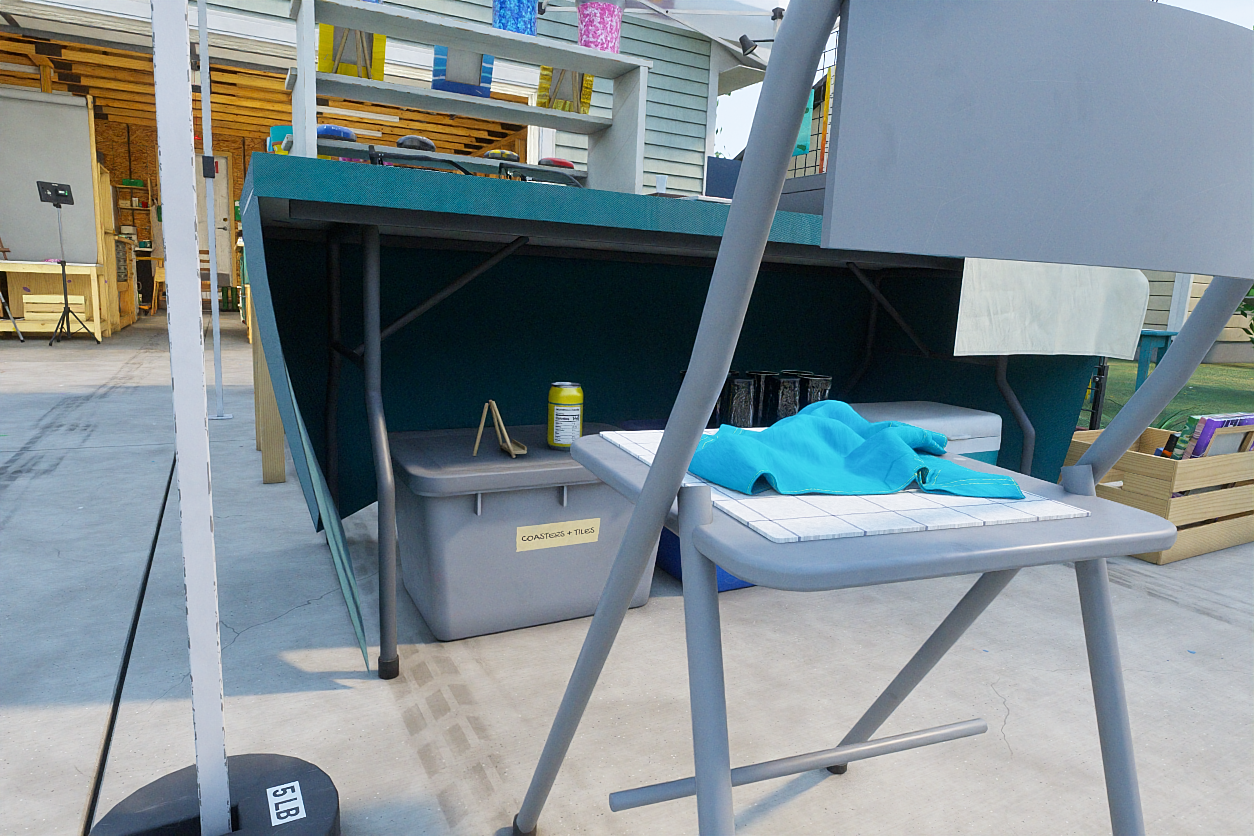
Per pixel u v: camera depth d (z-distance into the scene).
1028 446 1.797
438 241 1.694
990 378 2.006
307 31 1.014
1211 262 0.385
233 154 11.725
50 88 7.934
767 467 0.558
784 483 0.546
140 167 11.187
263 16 4.890
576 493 1.296
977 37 0.322
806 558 0.416
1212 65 0.359
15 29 5.872
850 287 2.376
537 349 1.902
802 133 3.750
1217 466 1.847
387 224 1.015
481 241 1.741
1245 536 1.992
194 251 0.613
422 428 1.787
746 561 0.415
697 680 0.457
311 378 1.661
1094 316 1.716
